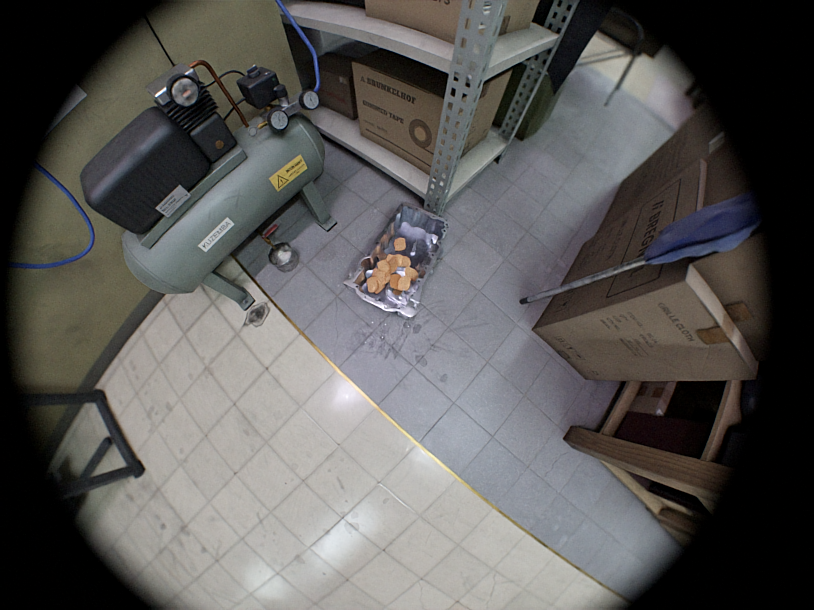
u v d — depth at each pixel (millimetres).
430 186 843
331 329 903
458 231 1001
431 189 853
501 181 1072
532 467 767
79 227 487
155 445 779
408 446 799
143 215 442
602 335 601
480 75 416
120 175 348
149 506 707
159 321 914
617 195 1039
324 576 668
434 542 706
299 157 662
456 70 431
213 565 658
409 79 631
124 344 881
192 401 831
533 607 604
